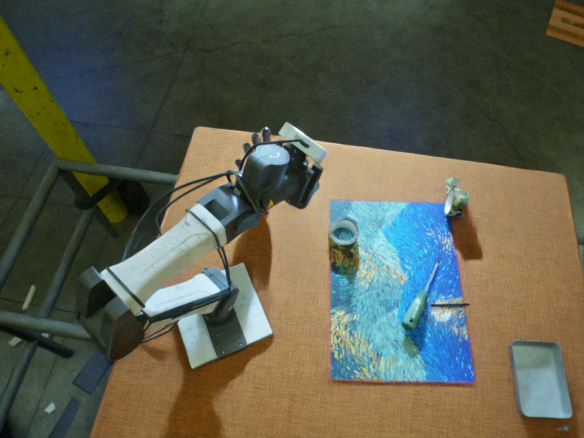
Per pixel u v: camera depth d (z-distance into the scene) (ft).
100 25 9.199
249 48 8.909
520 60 8.929
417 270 3.438
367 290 3.349
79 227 5.742
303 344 3.150
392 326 3.216
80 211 6.967
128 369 3.036
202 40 9.005
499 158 7.663
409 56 8.894
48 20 9.267
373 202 3.736
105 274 1.951
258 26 9.254
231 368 3.058
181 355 3.093
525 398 2.990
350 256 3.431
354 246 3.512
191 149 3.986
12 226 6.808
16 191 7.127
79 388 5.665
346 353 3.114
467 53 8.987
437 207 3.725
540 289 3.390
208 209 2.253
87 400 5.596
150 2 9.604
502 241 3.591
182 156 7.537
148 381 3.001
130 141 7.677
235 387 2.996
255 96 8.256
